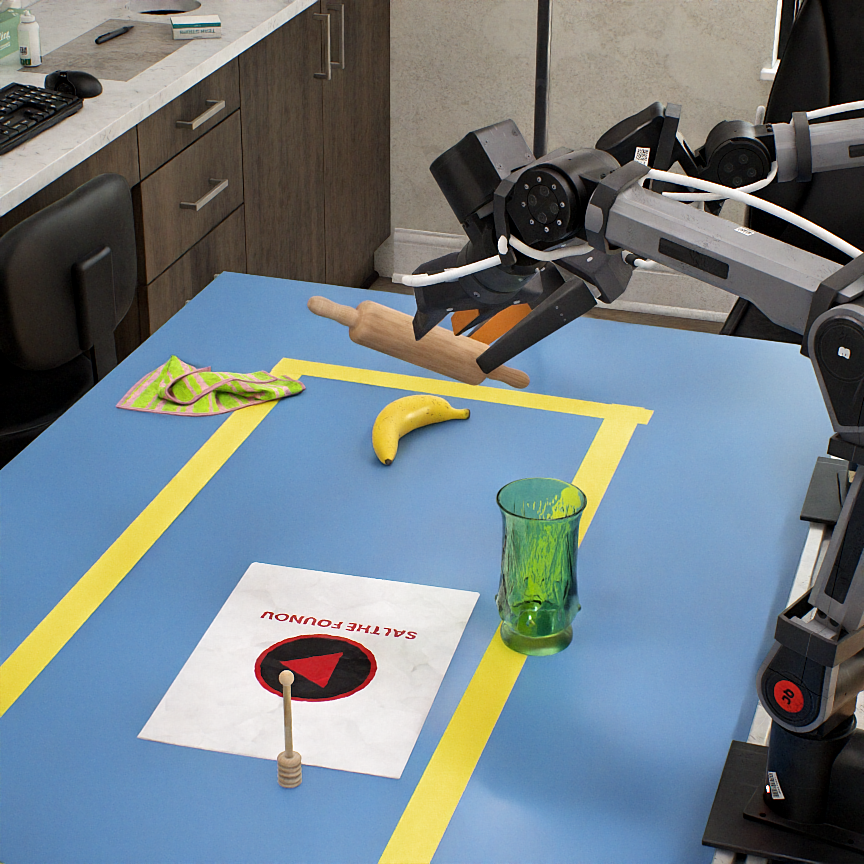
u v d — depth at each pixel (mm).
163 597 1885
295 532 2002
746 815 1505
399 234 4812
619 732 1689
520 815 1583
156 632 1828
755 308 3294
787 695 1442
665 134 1806
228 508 2048
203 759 1649
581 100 4536
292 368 2367
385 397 2296
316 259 4303
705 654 1801
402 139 4711
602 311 4693
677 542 1990
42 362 2876
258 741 1671
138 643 1811
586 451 2173
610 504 2062
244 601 1877
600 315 4671
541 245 1493
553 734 1685
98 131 3126
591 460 2153
